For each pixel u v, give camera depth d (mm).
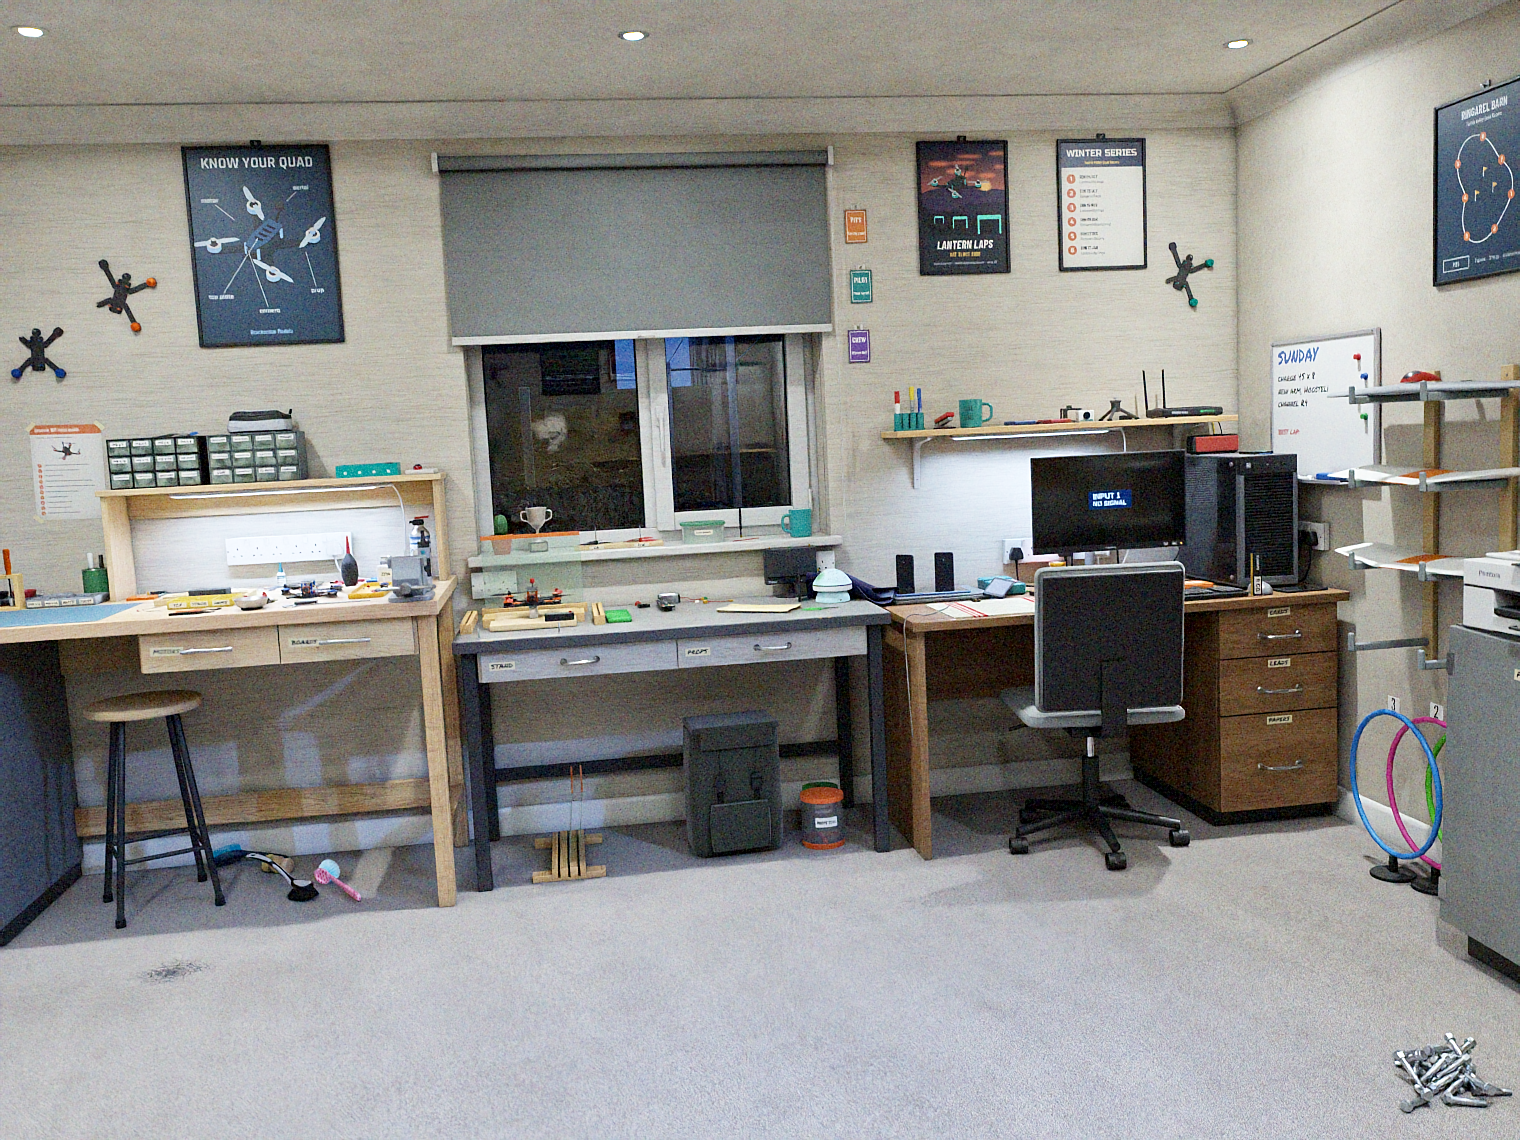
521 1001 3075
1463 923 3014
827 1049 2765
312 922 3657
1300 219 4176
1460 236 3442
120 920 3680
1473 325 3423
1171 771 4366
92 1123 2604
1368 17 3628
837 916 3512
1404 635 3788
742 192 4281
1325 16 3607
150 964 3410
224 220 4054
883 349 4419
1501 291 3314
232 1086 2729
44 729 3924
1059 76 4107
